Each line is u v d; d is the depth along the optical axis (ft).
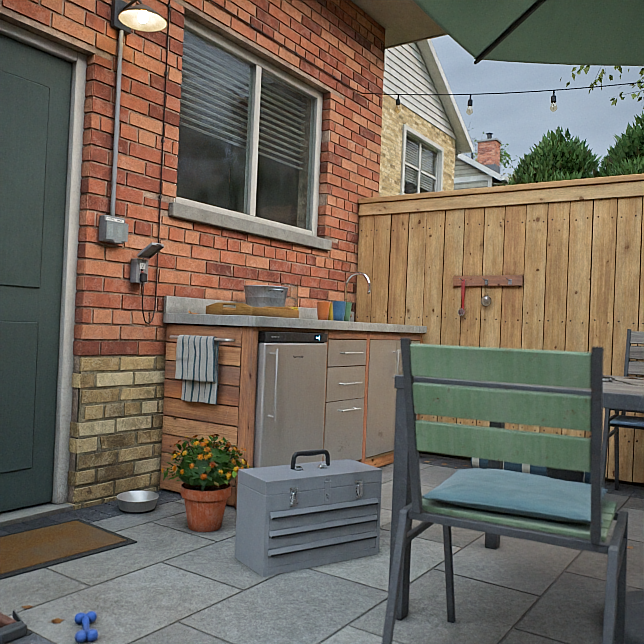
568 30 9.012
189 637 5.970
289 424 10.764
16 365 9.289
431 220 15.272
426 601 6.999
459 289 14.831
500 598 7.155
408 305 15.541
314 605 6.782
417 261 15.444
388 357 13.762
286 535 7.613
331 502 8.022
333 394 12.048
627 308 12.858
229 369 10.376
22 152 9.270
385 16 16.573
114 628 6.083
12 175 9.157
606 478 13.352
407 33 17.470
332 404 12.030
